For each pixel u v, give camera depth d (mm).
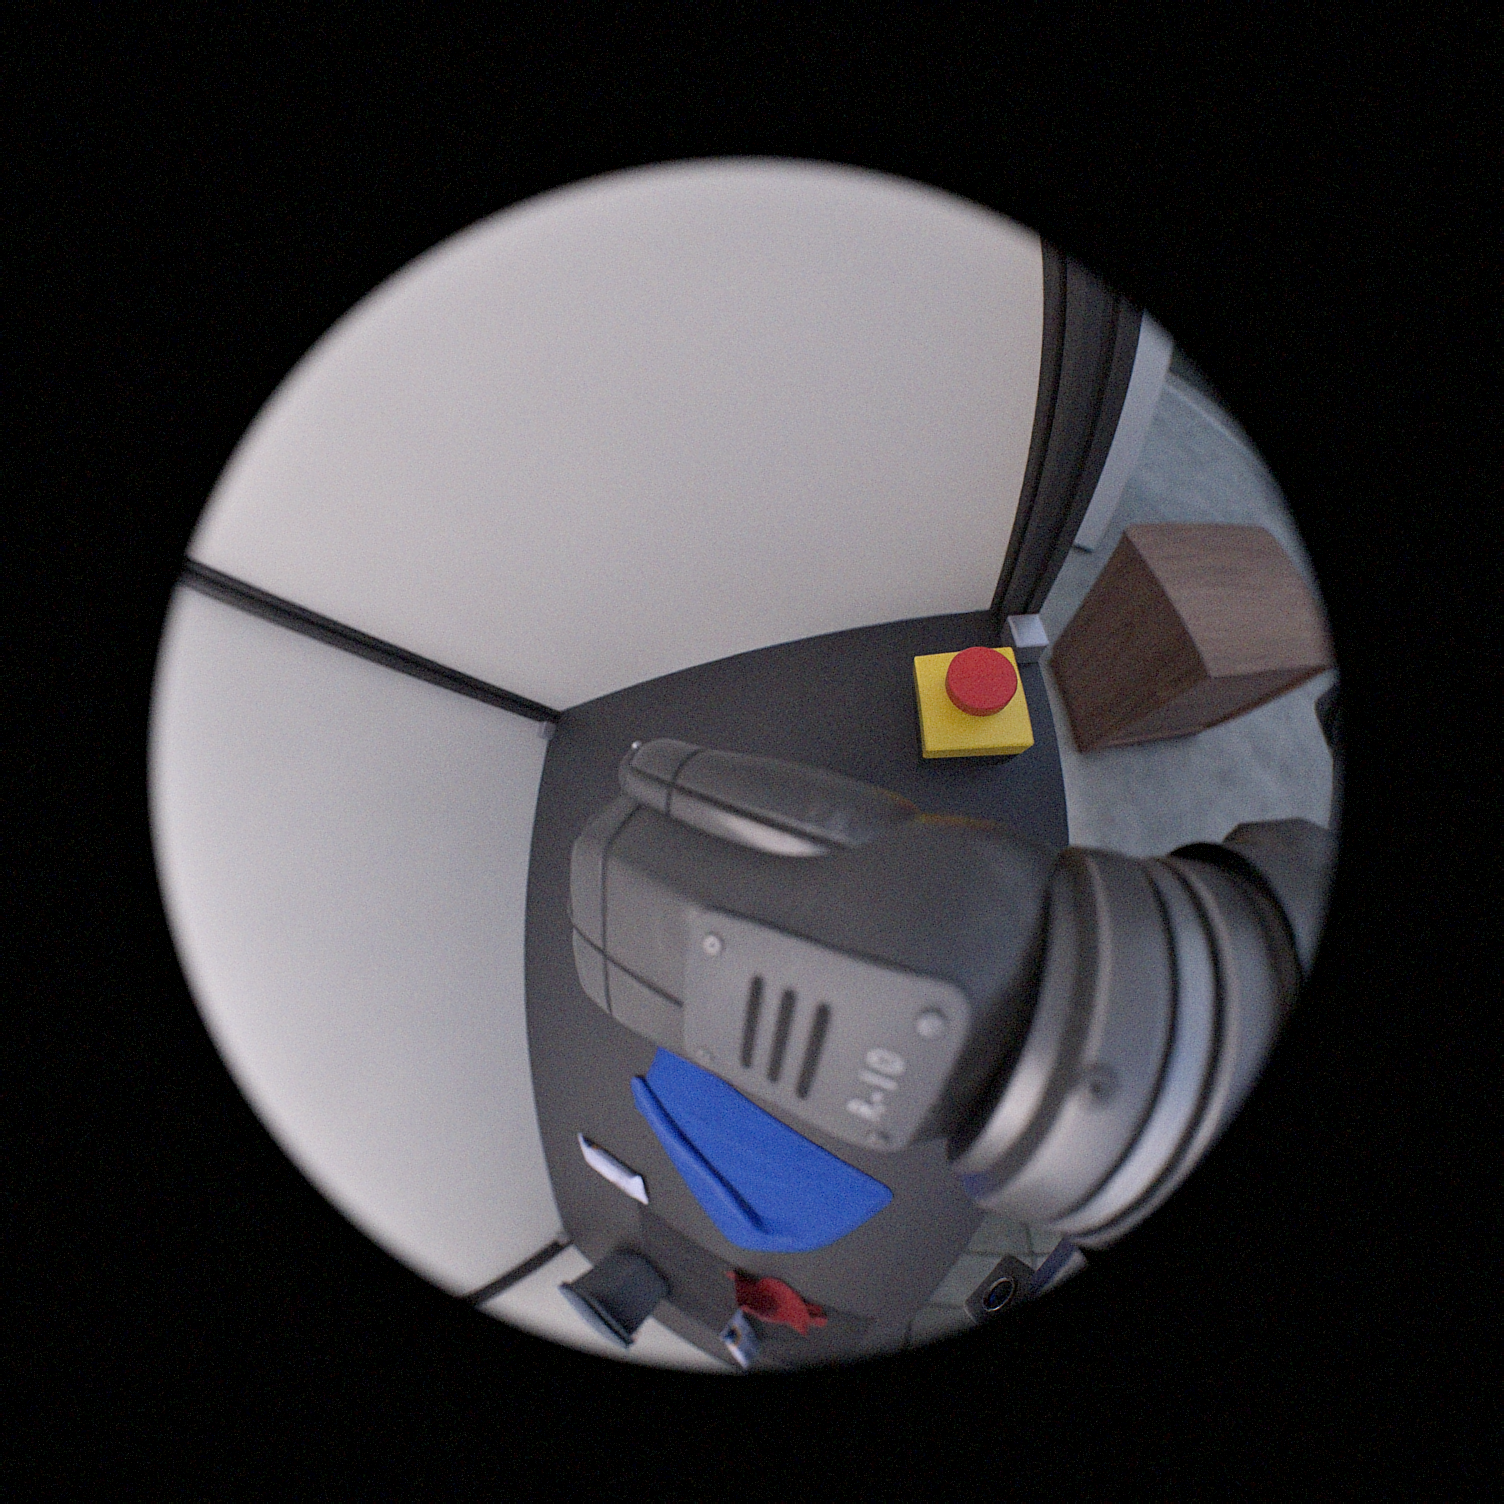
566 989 349
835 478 126
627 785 62
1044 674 728
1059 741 676
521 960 423
